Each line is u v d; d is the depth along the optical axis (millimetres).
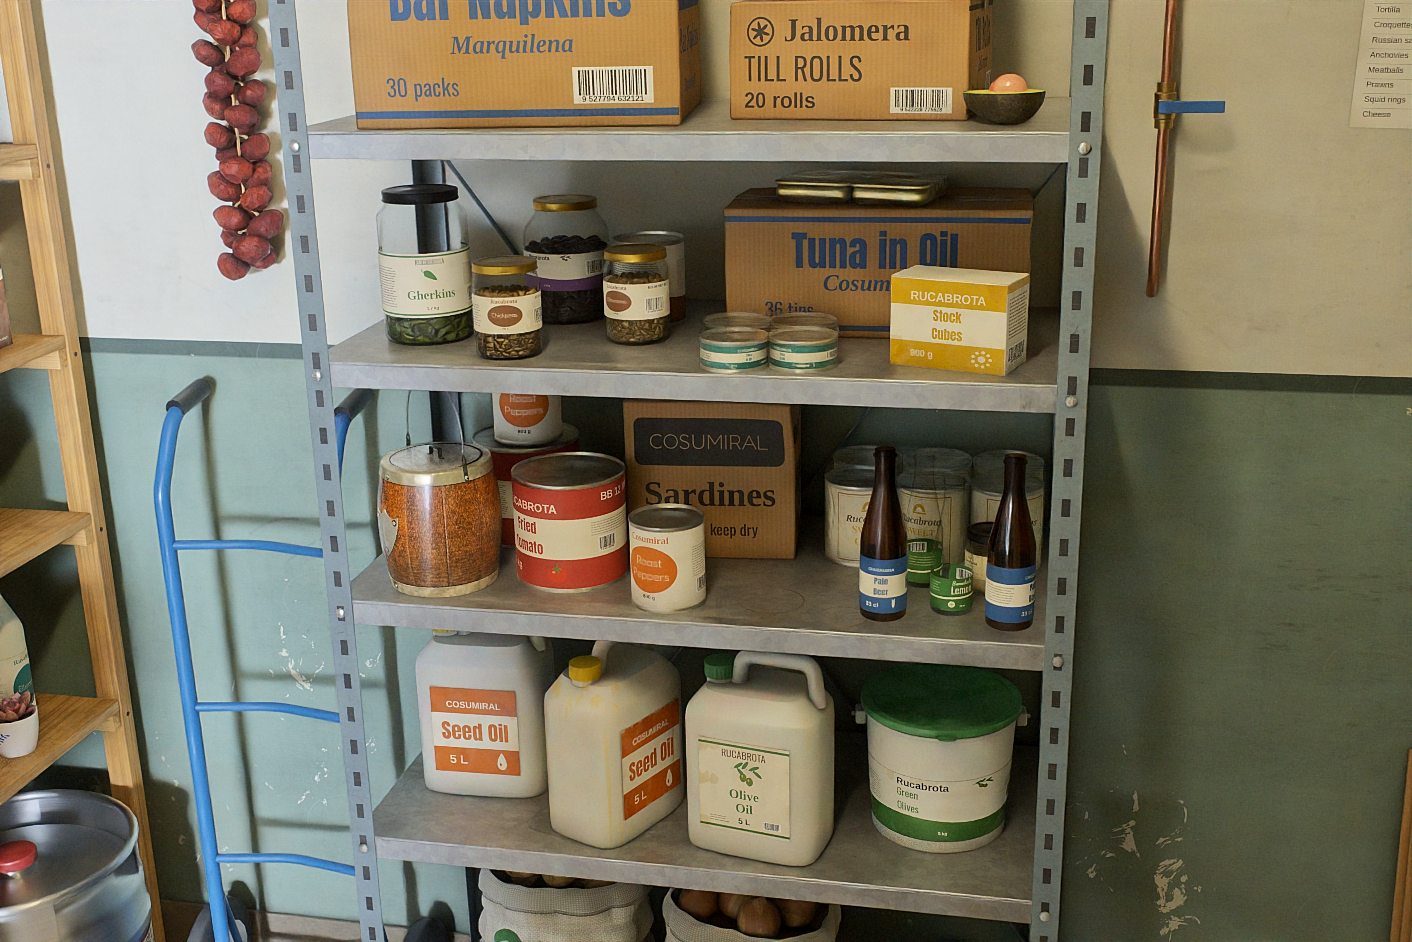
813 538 2351
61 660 2851
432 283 2099
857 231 2074
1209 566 2357
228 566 2717
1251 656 2385
